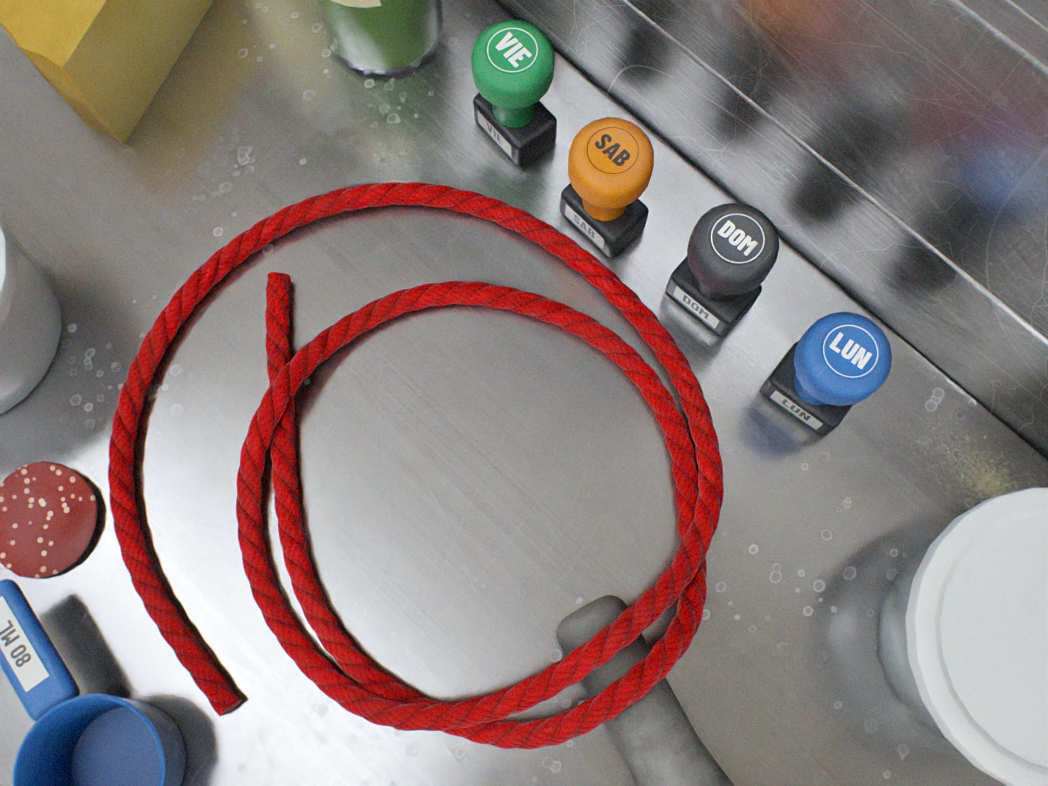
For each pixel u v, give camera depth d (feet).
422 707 1.370
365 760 1.417
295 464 1.505
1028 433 1.514
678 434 1.495
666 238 1.617
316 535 1.499
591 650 1.310
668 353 1.529
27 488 1.507
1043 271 1.209
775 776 1.408
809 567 1.482
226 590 1.479
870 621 1.461
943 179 1.220
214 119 1.677
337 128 1.671
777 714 1.429
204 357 1.571
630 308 1.549
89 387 1.560
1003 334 1.370
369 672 1.412
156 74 1.668
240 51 1.710
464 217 1.628
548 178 1.645
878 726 1.424
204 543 1.497
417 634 1.461
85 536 1.484
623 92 1.652
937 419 1.537
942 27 1.038
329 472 1.523
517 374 1.560
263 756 1.419
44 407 1.552
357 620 1.467
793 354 1.491
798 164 1.430
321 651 1.456
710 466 1.469
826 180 1.408
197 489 1.518
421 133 1.668
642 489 1.513
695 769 1.302
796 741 1.420
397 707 1.371
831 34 1.173
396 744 1.422
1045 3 0.923
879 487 1.511
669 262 1.606
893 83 1.157
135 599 1.476
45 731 1.328
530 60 1.440
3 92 1.694
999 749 1.184
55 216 1.634
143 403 1.553
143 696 1.441
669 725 1.321
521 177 1.646
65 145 1.667
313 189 1.643
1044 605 1.231
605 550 1.490
